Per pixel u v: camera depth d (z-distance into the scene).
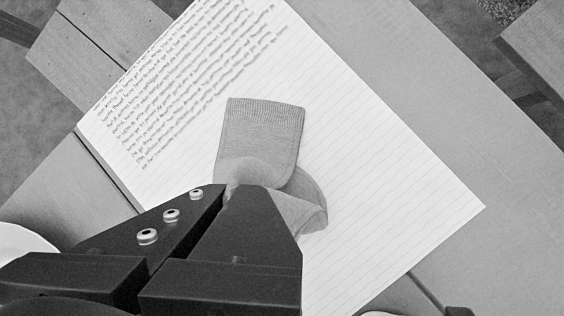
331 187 0.239
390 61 0.234
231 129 0.245
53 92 1.128
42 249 0.257
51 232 0.281
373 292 0.234
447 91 0.227
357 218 0.236
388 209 0.232
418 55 0.230
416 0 0.923
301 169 0.240
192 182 0.257
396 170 0.232
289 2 0.246
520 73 0.729
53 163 0.281
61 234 0.279
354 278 0.236
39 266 0.063
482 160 0.223
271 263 0.074
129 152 0.267
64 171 0.279
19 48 1.155
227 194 0.126
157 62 0.261
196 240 0.098
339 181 0.238
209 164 0.255
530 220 0.218
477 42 0.895
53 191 0.281
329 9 0.241
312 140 0.241
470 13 0.898
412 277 0.924
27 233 0.257
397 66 0.233
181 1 1.046
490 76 0.890
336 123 0.239
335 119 0.239
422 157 0.229
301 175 0.237
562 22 0.472
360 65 0.237
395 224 0.231
